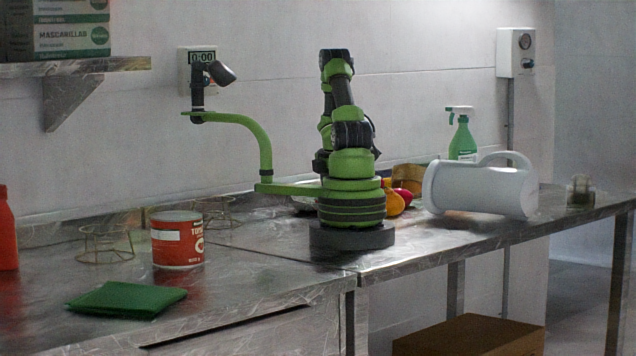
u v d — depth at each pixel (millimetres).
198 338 1676
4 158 2162
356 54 2907
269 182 2251
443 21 3169
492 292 3584
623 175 4870
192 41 2484
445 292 3380
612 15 4753
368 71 2954
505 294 3598
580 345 3765
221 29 2543
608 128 4882
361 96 2948
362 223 2150
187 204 2465
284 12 2686
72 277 1915
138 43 2370
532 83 3576
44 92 2188
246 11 2592
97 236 2291
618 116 4833
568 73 4976
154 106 2432
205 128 2554
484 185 2398
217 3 2521
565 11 4921
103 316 1653
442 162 2492
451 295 3246
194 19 2477
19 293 1794
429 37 3130
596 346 3745
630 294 4470
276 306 1802
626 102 4791
